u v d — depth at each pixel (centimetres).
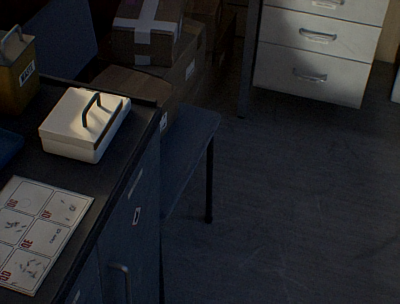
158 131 120.6
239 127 246.7
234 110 254.4
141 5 195.7
